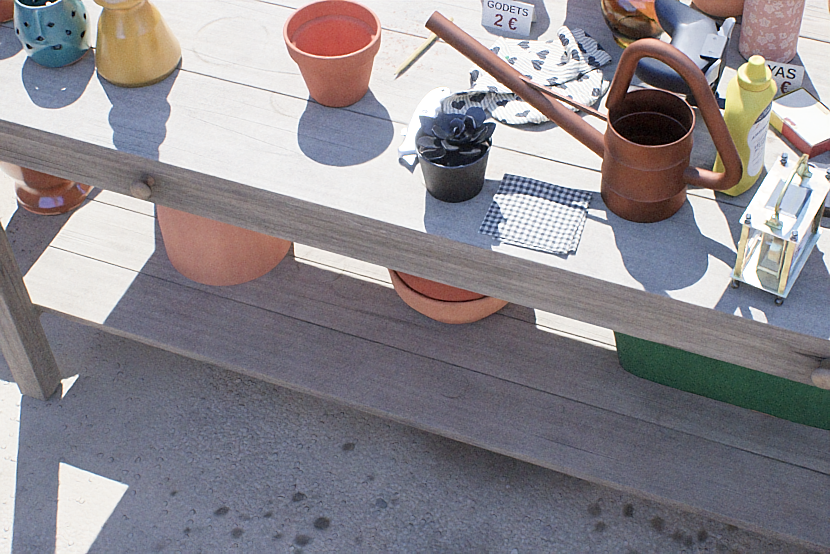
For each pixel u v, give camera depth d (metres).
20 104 1.965
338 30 1.939
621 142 1.682
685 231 1.749
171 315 2.456
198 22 2.071
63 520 2.444
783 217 1.599
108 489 2.486
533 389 2.314
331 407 2.585
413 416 2.289
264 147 1.884
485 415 2.284
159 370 2.660
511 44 1.997
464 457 2.498
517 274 1.813
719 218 1.761
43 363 2.567
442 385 2.328
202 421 2.576
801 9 1.889
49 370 2.593
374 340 2.399
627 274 1.705
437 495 2.446
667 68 1.779
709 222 1.757
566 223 1.760
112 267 2.538
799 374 1.742
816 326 1.638
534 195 1.793
